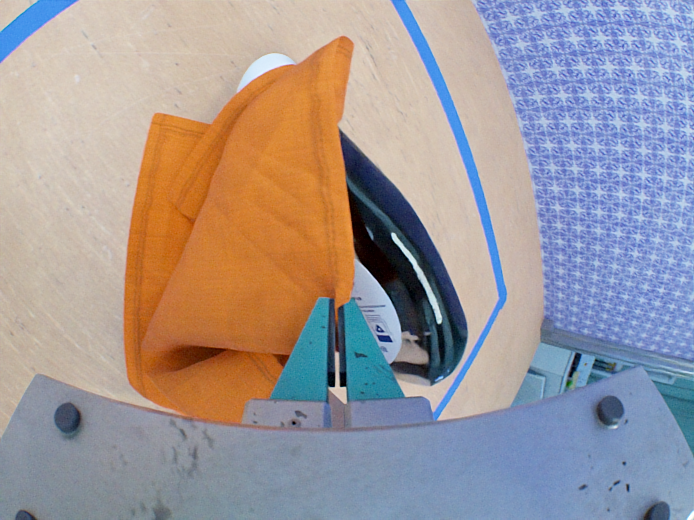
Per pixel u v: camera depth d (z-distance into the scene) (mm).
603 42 233
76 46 88
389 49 233
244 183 119
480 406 511
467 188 341
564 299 652
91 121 109
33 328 98
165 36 122
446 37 287
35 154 90
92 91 104
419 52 258
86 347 122
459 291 360
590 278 548
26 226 92
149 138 132
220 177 125
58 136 97
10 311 87
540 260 621
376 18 217
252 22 154
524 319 597
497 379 545
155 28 116
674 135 227
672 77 173
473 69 331
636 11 151
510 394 663
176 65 132
